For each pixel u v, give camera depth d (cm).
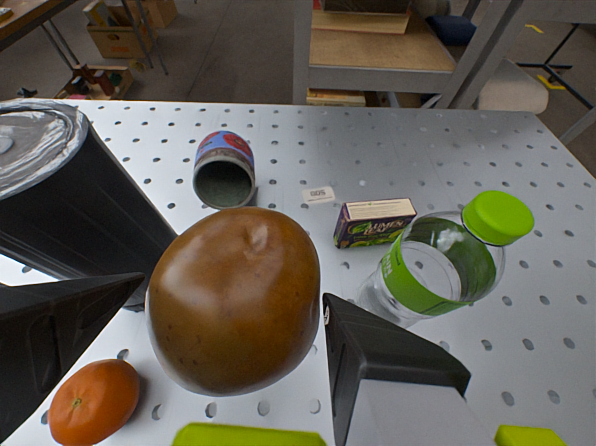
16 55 219.6
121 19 240.5
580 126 69.3
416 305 17.1
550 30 311.8
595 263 33.9
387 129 48.6
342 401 6.5
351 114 50.9
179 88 201.6
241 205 32.0
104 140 43.5
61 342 7.1
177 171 40.0
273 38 262.8
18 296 6.6
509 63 81.9
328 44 63.0
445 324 28.6
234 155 29.0
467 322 28.8
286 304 9.4
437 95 62.2
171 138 44.4
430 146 47.3
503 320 29.1
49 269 17.5
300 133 46.8
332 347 8.6
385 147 45.6
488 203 12.1
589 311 30.1
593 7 47.2
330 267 31.9
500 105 71.2
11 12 94.3
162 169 40.1
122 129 45.2
